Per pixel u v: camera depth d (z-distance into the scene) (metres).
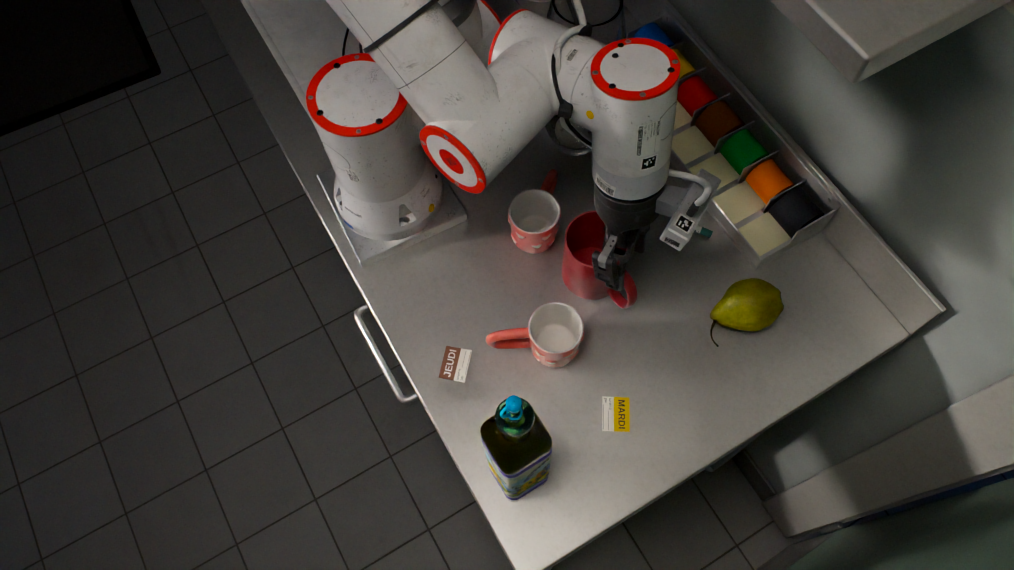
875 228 0.935
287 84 1.117
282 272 1.987
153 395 1.846
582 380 0.924
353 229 0.987
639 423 0.901
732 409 0.908
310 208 2.070
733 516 1.724
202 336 1.912
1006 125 0.701
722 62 1.031
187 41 2.322
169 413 1.827
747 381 0.923
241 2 1.186
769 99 0.999
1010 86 0.678
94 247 2.020
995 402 0.878
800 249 0.999
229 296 1.958
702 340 0.945
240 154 2.145
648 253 0.997
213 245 2.022
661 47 0.658
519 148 0.687
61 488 1.752
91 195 2.089
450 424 0.901
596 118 0.671
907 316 0.935
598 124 0.675
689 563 1.681
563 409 0.908
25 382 1.861
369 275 0.984
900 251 0.915
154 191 2.094
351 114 0.810
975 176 0.761
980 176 0.756
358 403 1.837
